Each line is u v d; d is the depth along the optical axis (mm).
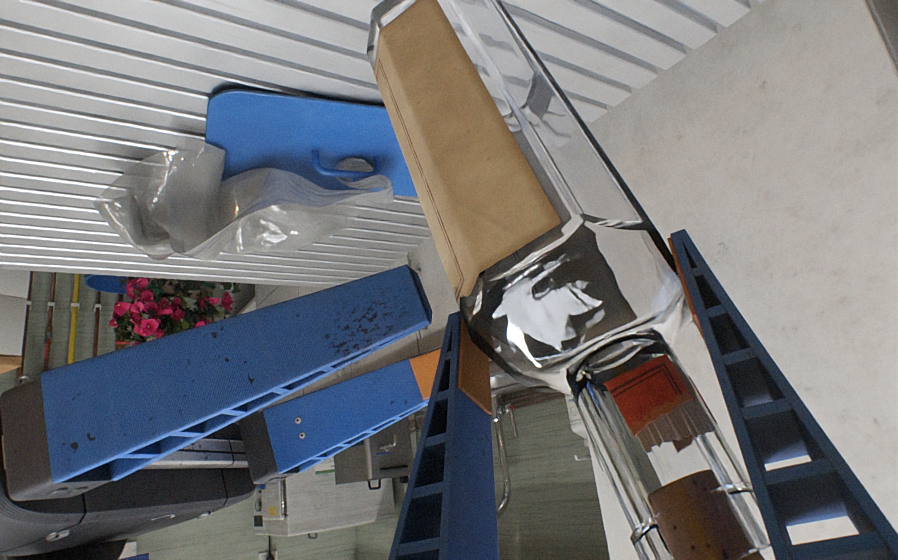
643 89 803
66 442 138
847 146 587
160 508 193
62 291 2369
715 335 126
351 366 1563
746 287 663
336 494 2241
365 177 655
